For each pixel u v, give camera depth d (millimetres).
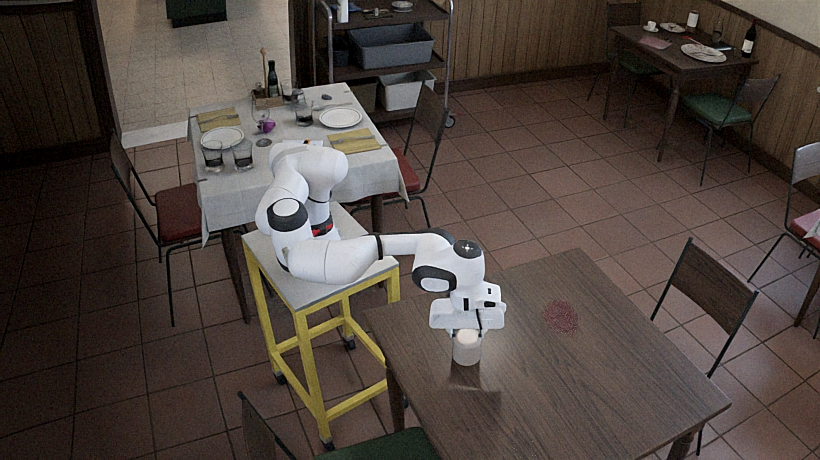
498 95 4931
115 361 2137
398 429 2031
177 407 2054
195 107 2582
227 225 2161
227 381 2230
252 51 4960
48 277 2401
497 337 1787
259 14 5752
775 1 4260
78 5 2842
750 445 2457
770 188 4379
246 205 2183
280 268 1817
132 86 4110
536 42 5080
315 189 1743
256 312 2584
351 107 2819
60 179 3020
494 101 4828
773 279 3475
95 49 3017
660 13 5250
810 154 3203
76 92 3061
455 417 1519
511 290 1970
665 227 3748
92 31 2964
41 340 2115
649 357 1820
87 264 2536
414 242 1555
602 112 4979
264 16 5719
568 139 4493
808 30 4088
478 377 1647
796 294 3389
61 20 2829
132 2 5666
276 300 2676
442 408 1535
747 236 3811
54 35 2840
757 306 3251
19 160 3001
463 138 4258
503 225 3497
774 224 3981
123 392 2029
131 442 1866
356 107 2827
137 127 3649
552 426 1551
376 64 3833
